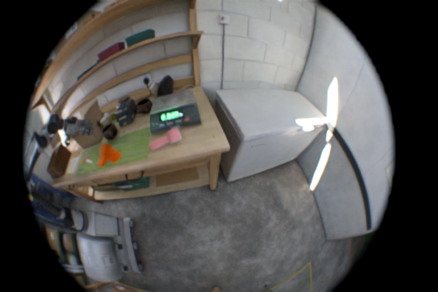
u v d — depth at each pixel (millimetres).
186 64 708
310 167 1143
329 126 729
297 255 642
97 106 459
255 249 817
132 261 582
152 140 511
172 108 534
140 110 596
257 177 1306
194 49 570
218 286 566
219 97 819
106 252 376
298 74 878
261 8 276
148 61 586
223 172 1364
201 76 832
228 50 659
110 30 211
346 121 485
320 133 899
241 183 1274
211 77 859
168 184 1105
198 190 1242
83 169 404
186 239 922
